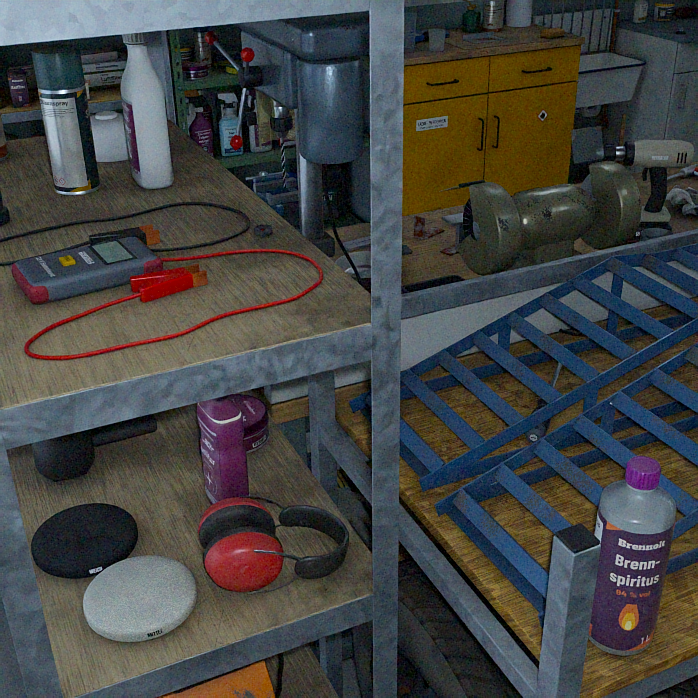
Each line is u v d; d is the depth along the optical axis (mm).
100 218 1276
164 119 1349
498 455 1434
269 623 1144
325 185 1665
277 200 1872
